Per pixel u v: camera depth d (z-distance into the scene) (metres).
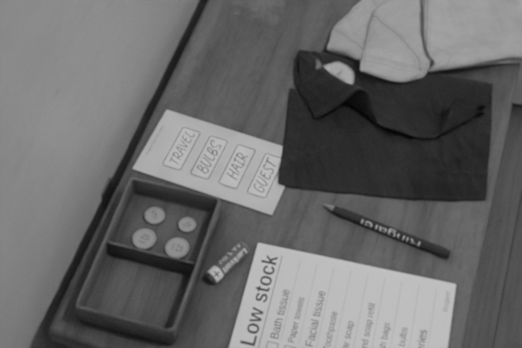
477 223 1.073
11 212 0.906
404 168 1.108
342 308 1.005
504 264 1.987
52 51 0.908
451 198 1.089
